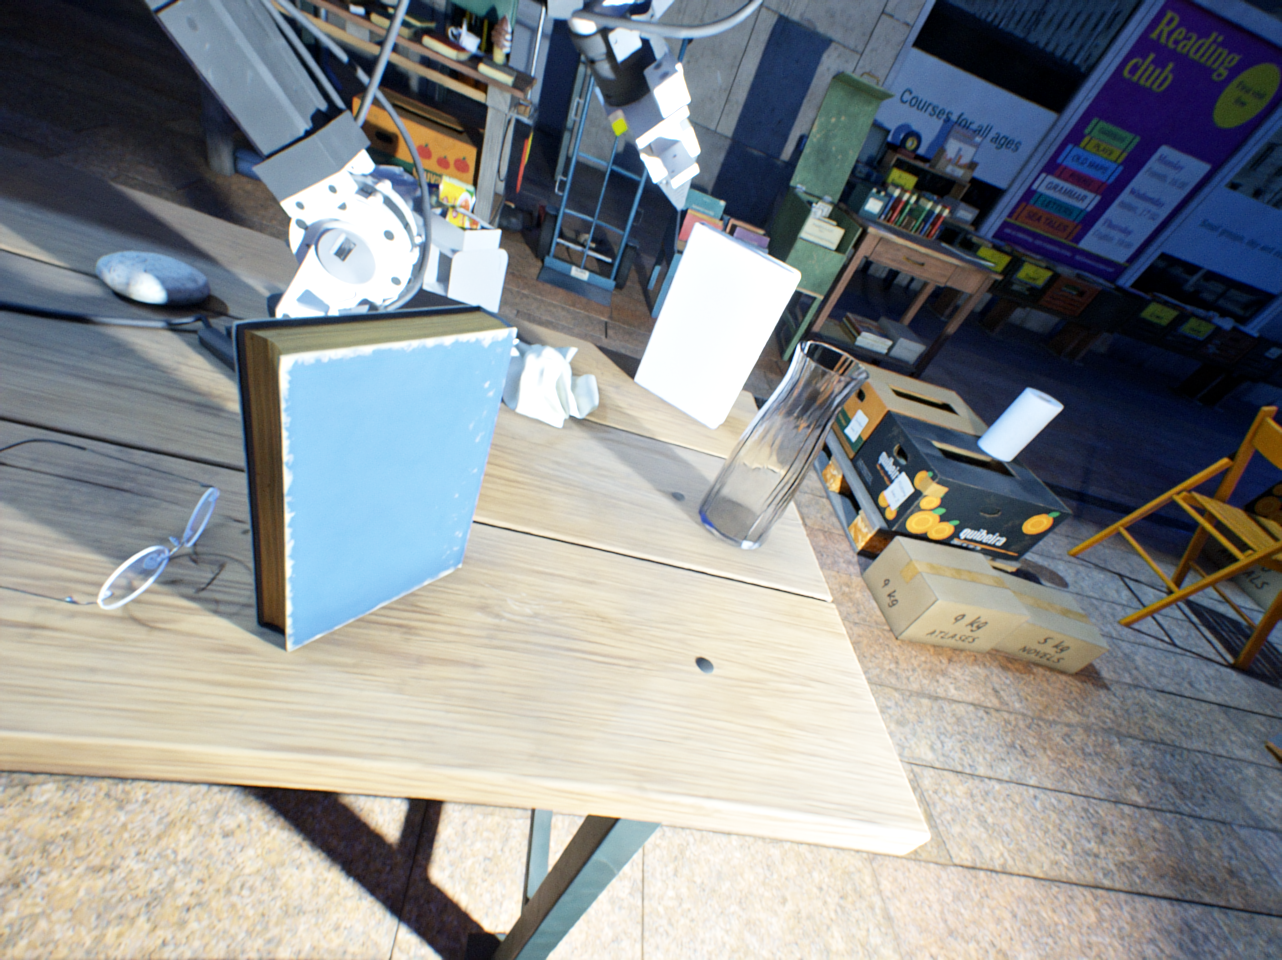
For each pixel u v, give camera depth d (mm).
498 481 550
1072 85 8668
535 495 553
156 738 311
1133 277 6660
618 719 405
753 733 435
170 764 319
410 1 4809
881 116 5611
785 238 3116
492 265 1976
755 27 4971
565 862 639
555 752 372
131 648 339
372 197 450
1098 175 6038
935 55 8327
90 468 417
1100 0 8116
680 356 759
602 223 3084
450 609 425
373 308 482
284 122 407
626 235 3088
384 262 474
